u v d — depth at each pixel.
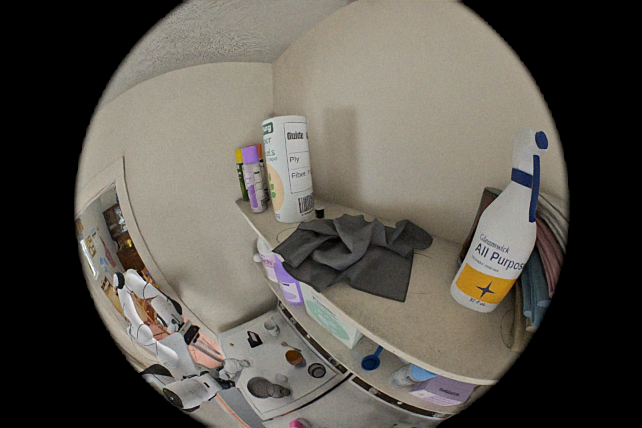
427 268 0.212
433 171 0.267
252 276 0.840
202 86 0.406
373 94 0.305
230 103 0.535
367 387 0.341
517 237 0.061
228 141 0.594
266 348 0.618
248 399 0.251
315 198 0.604
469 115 0.161
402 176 0.330
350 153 0.429
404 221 0.290
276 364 0.521
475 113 0.148
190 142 0.471
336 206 0.511
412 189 0.320
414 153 0.289
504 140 0.116
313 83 0.433
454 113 0.185
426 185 0.289
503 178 0.141
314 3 0.165
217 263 0.677
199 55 0.268
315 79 0.420
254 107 0.620
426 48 0.147
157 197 0.412
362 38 0.235
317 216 0.420
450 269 0.194
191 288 0.574
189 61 0.267
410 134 0.280
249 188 0.474
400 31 0.157
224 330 0.736
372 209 0.429
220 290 0.704
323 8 0.194
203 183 0.564
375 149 0.363
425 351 0.089
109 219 0.910
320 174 0.561
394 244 0.267
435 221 0.291
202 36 0.165
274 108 0.679
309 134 0.539
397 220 0.374
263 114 0.663
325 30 0.287
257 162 0.460
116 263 0.961
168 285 0.459
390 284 0.198
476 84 0.113
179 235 0.517
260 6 0.135
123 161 0.223
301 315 0.474
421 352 0.090
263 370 0.469
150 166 0.356
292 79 0.505
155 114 0.294
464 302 0.119
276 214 0.431
